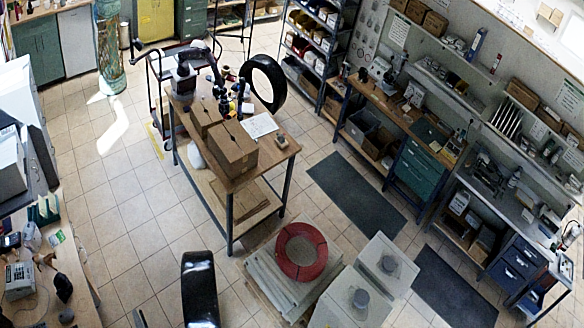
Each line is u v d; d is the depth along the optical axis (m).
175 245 2.329
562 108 2.700
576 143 2.490
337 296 1.708
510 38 2.880
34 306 0.929
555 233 2.789
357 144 3.853
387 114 3.331
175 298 2.025
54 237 1.243
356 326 1.610
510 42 2.890
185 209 2.609
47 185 1.893
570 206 2.779
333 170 3.685
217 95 2.417
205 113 2.386
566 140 2.554
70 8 2.571
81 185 2.218
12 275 0.906
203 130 2.183
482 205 3.528
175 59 2.785
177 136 3.155
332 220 3.175
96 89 3.068
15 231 1.088
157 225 2.372
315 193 3.351
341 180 3.616
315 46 4.022
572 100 2.619
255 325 2.154
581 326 3.022
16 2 1.923
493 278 3.017
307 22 4.132
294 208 3.113
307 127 4.072
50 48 2.524
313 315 1.788
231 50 4.715
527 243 2.688
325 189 3.438
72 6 2.585
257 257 2.249
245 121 2.524
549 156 2.892
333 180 3.573
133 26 3.923
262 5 5.480
